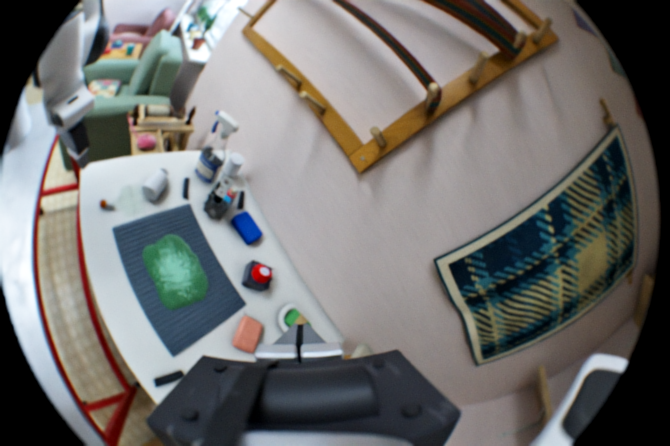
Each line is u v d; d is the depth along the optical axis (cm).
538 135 20.9
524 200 26.7
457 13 16.8
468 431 27.2
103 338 28.2
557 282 21.3
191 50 62.2
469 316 37.5
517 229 27.4
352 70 38.9
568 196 17.9
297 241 61.9
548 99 15.8
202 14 53.6
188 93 85.2
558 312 20.2
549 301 22.5
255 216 63.0
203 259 41.9
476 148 30.6
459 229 36.7
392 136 37.5
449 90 28.1
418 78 29.0
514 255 28.2
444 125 32.9
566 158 17.2
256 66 53.1
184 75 87.1
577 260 17.2
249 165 65.4
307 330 11.3
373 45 33.9
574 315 16.4
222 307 39.4
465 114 29.6
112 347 35.6
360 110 41.3
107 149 52.9
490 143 28.5
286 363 6.7
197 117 81.4
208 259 42.8
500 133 26.5
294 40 43.2
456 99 28.0
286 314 51.7
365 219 48.2
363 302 54.8
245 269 49.6
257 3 43.9
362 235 49.7
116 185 28.4
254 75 54.6
